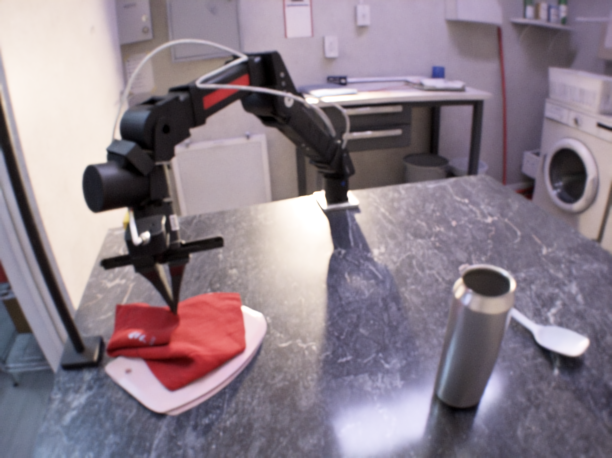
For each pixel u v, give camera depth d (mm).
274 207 970
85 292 682
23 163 938
